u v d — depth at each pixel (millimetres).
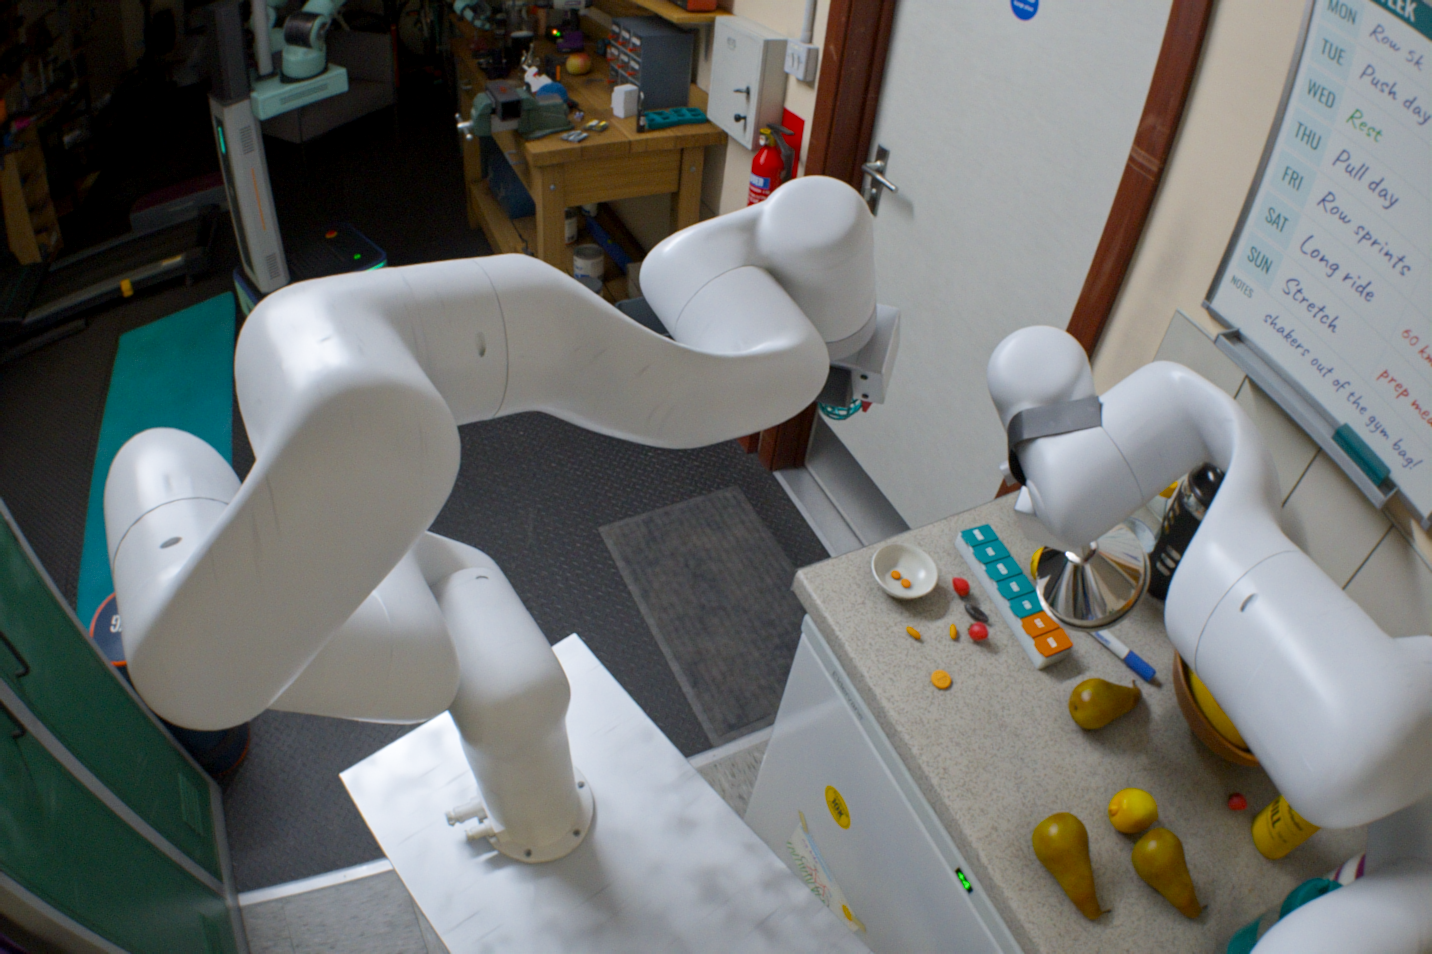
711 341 461
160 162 4147
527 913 699
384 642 448
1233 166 839
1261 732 273
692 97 2205
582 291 389
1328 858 721
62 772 824
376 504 287
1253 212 826
